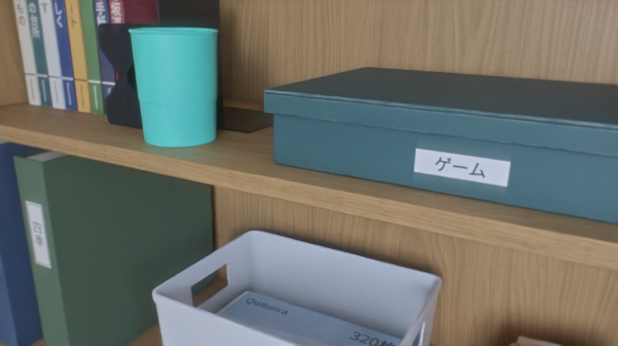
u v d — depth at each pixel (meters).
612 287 0.529
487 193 0.331
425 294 0.581
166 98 0.432
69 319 0.555
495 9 0.513
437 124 0.330
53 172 0.509
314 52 0.621
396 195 0.342
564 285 0.552
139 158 0.435
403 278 0.590
